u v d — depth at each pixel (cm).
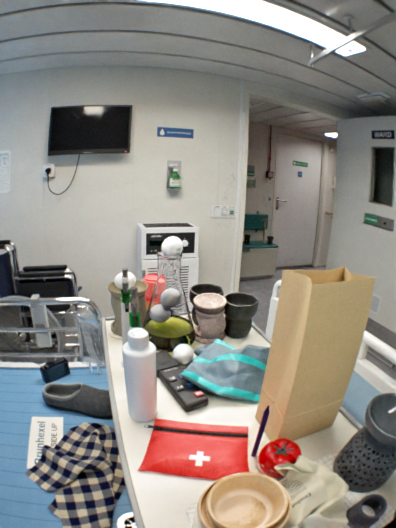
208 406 49.4
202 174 211.9
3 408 69.3
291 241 447.7
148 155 197.3
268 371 43.0
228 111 204.1
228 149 212.2
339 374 38.1
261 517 21.5
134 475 33.1
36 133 169.7
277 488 23.2
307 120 314.7
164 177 204.7
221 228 227.2
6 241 170.5
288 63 152.2
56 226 191.3
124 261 212.2
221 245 230.9
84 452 60.2
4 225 179.0
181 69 184.3
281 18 93.5
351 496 25.7
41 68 154.5
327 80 167.7
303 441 39.4
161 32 122.5
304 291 37.0
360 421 69.5
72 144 170.0
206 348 63.1
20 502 39.2
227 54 151.2
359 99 190.5
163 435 40.9
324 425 40.8
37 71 155.7
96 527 37.8
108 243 205.4
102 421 73.8
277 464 31.1
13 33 93.8
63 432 66.5
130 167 196.0
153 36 127.3
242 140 212.9
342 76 152.3
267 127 382.4
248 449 38.9
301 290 37.5
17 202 178.2
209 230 224.8
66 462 52.8
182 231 195.6
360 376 73.0
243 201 225.3
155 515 26.3
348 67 134.5
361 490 25.5
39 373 90.6
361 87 162.1
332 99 210.4
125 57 157.3
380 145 193.6
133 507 26.7
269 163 395.7
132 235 209.0
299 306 37.8
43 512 38.8
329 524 20.5
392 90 146.4
